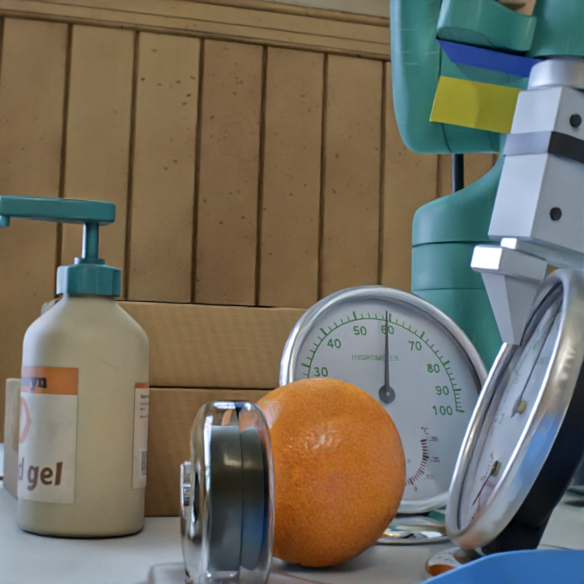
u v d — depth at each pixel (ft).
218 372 2.265
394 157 5.896
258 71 5.676
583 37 1.662
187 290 5.501
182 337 2.250
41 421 1.889
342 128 5.809
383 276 5.842
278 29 5.702
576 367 1.446
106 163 5.402
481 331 2.428
